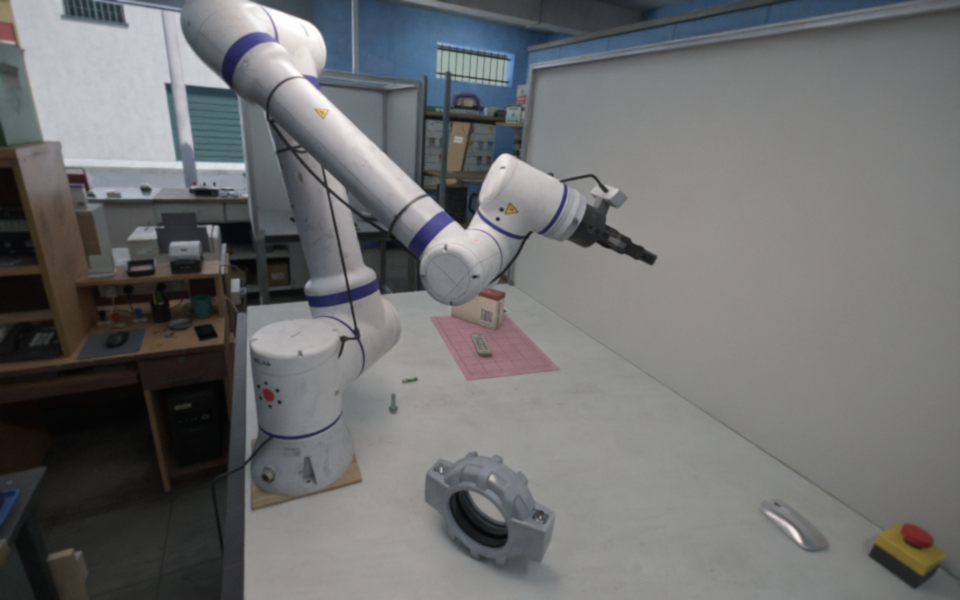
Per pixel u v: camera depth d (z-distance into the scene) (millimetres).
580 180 1589
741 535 829
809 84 918
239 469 867
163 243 2320
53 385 1620
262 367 768
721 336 1143
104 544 1698
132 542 1714
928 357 786
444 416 1103
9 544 789
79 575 1019
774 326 1021
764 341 1045
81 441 2199
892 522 852
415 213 687
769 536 831
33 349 1616
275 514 799
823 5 1403
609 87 1425
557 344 1527
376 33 5075
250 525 774
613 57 1379
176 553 1685
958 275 744
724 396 1149
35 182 1503
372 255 5588
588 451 1019
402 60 5293
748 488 945
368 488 870
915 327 799
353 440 997
